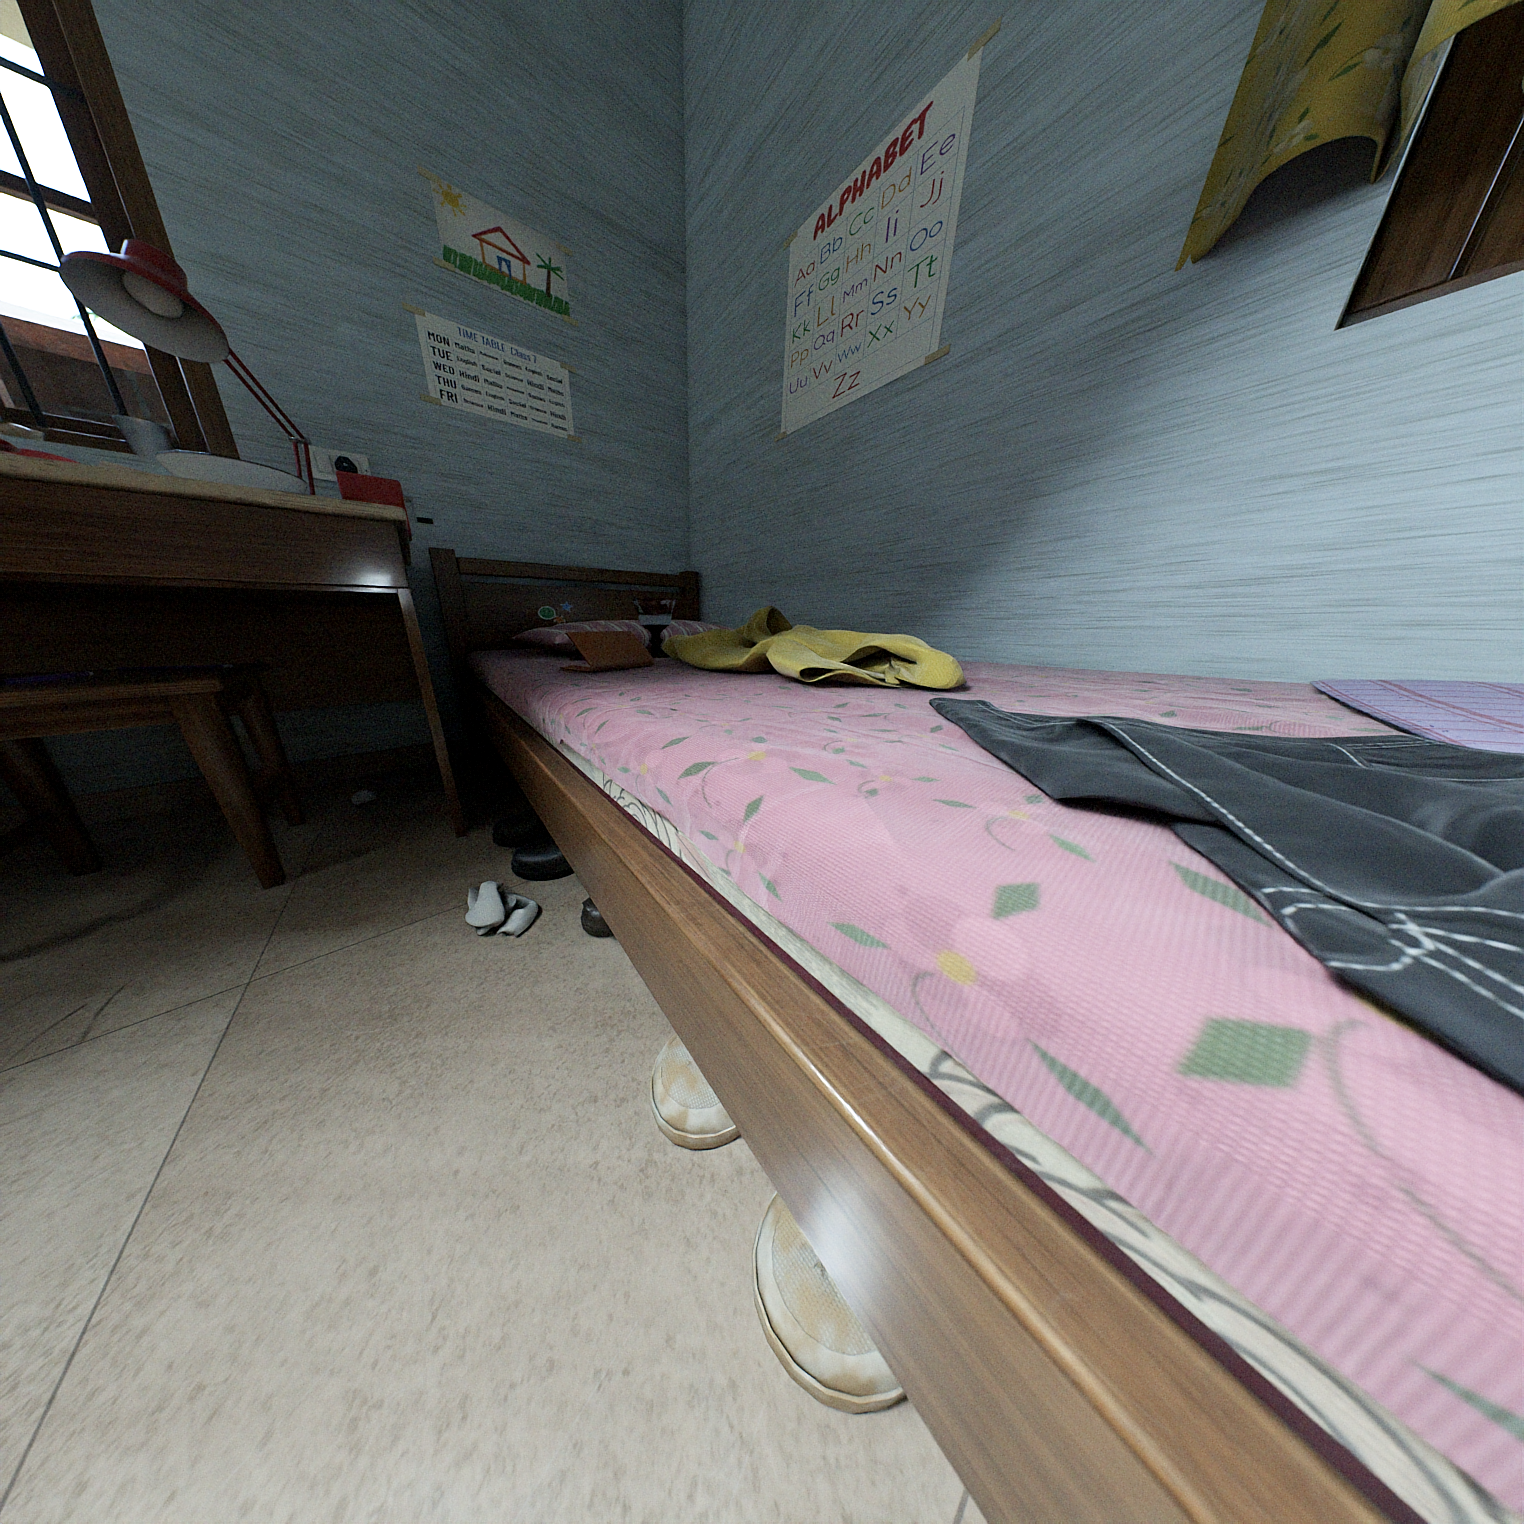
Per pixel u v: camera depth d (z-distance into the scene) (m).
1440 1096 0.059
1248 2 0.438
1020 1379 0.080
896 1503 0.180
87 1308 0.233
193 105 0.680
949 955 0.099
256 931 0.519
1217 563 0.525
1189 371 0.514
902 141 0.715
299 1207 0.273
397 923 0.532
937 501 0.778
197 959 0.476
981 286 0.665
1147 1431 0.066
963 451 0.728
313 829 0.778
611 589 1.268
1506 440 0.377
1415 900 0.083
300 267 0.789
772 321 1.005
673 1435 0.195
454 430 0.991
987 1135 0.104
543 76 0.925
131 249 0.515
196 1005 0.418
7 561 0.398
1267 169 0.393
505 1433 0.196
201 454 0.514
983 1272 0.084
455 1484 0.185
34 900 0.580
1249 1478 0.063
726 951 0.164
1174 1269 0.078
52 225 0.689
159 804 0.850
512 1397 0.205
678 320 1.243
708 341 1.199
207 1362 0.215
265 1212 0.270
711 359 1.203
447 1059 0.365
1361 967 0.071
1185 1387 0.070
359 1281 0.242
